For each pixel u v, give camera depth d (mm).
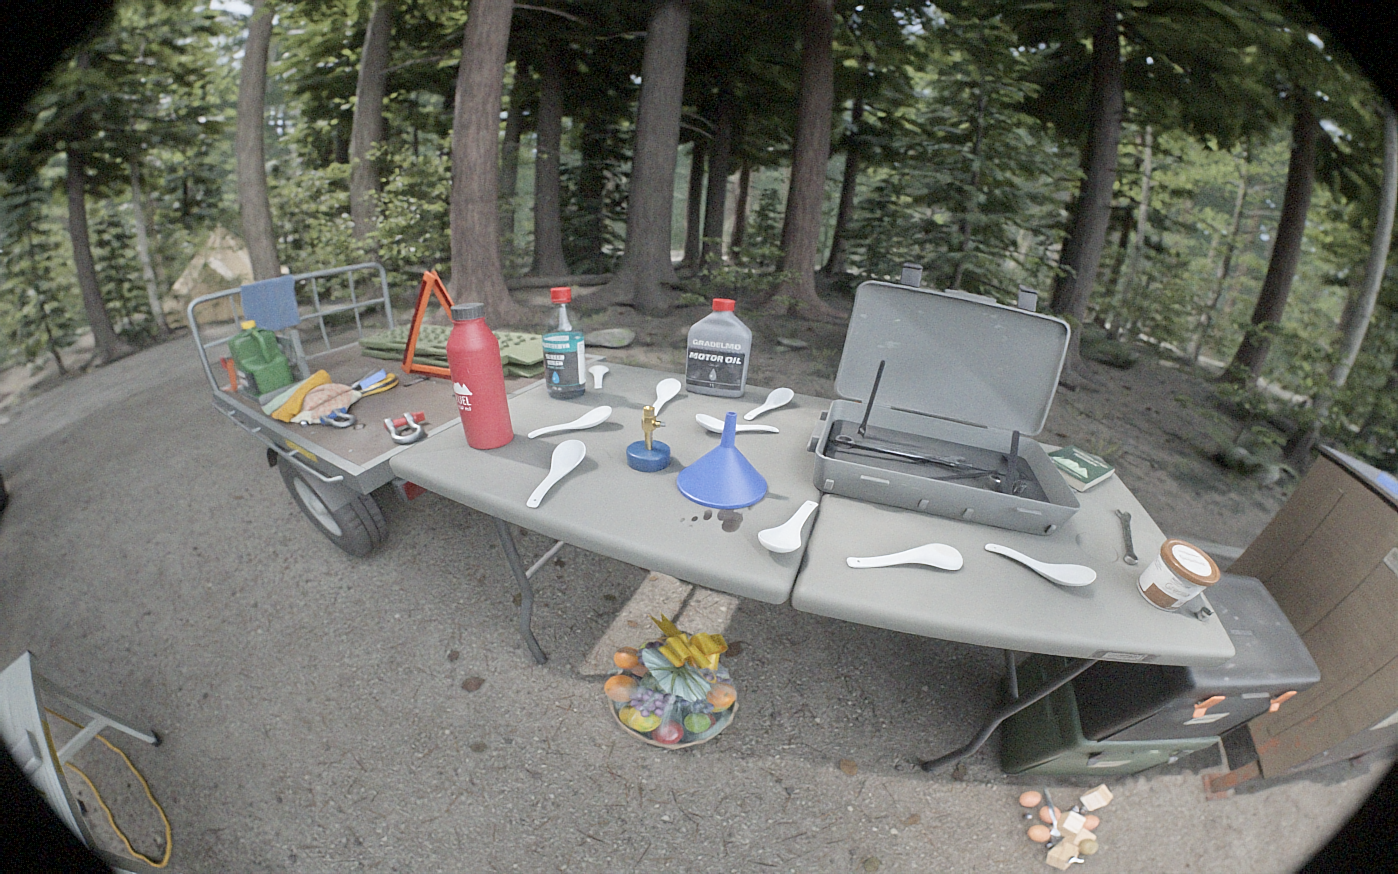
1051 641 320
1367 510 295
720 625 1108
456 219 3406
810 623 1123
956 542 465
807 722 820
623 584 1231
